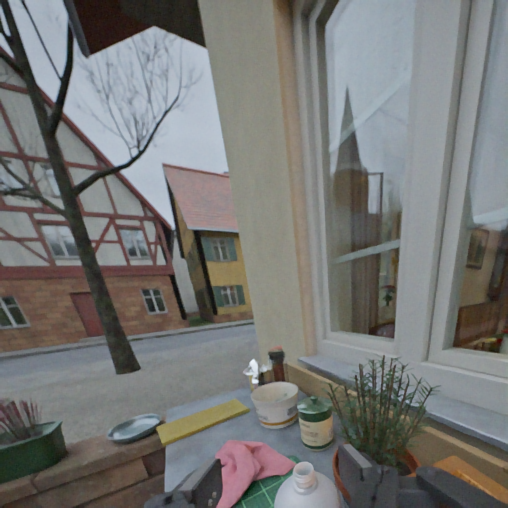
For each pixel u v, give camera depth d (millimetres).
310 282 1024
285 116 791
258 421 785
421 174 525
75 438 2425
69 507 900
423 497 83
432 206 523
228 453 595
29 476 819
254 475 507
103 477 937
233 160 1242
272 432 714
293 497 263
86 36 3086
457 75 438
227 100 1113
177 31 3394
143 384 3970
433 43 445
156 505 75
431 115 478
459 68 436
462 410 544
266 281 1296
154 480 1057
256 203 1141
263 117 889
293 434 694
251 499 478
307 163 843
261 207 1106
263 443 661
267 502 468
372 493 65
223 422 799
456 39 416
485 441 459
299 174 870
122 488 1000
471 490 73
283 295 1157
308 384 920
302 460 582
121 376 4570
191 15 3221
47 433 828
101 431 2522
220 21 973
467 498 68
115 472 956
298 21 707
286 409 710
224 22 948
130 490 1011
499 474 380
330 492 273
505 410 506
